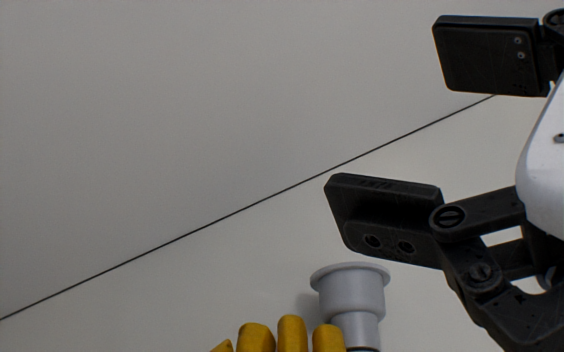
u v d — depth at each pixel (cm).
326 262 74.5
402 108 79.6
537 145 28.5
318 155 78.1
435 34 37.2
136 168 68.1
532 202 27.6
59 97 60.0
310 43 68.5
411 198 30.5
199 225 76.3
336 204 32.6
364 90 75.4
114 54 60.0
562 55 35.5
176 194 72.3
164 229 74.4
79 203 67.5
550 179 27.5
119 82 61.7
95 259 72.6
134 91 62.9
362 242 32.1
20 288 70.5
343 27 69.1
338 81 73.0
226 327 71.0
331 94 73.6
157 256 75.0
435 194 30.1
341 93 74.2
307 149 76.8
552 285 30.7
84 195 67.2
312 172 79.3
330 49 70.0
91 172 66.0
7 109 58.6
